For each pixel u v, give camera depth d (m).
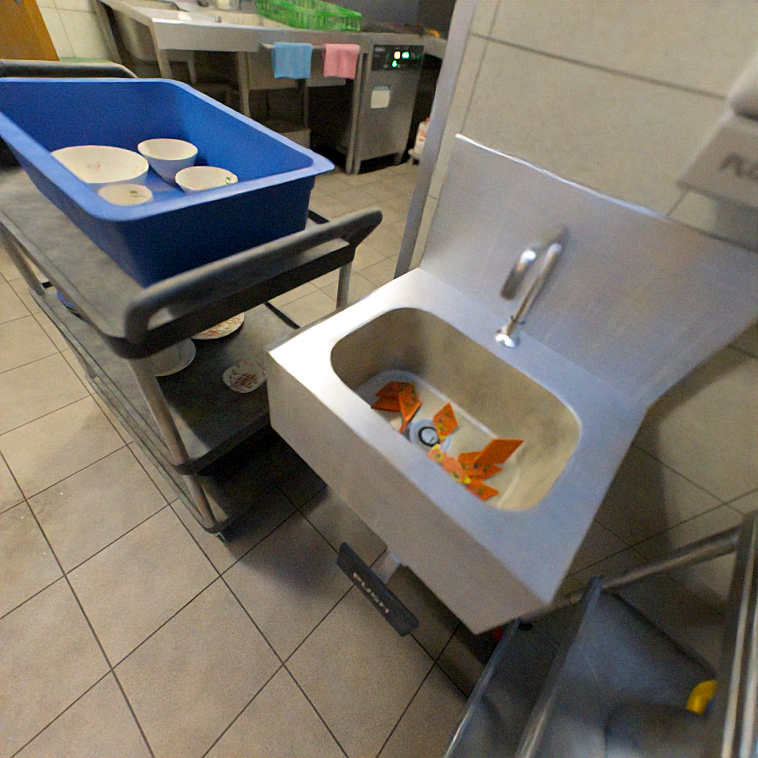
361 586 0.686
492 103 0.508
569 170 0.484
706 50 0.370
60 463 1.250
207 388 0.898
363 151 3.114
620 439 0.496
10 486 1.182
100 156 0.719
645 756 0.500
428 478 0.417
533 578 0.361
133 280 0.590
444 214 0.618
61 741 0.852
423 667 1.025
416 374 0.697
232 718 0.907
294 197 0.631
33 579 1.033
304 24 2.294
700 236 0.418
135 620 1.003
